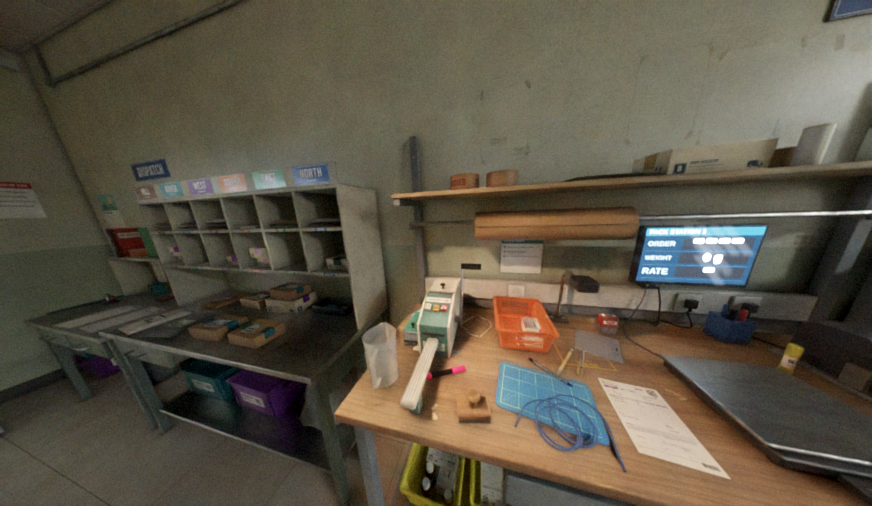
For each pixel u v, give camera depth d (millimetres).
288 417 1206
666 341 785
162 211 1313
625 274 937
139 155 1594
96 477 1106
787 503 358
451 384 632
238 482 1060
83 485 1074
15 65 1615
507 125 909
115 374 1861
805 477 390
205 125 1350
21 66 1652
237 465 1133
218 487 1043
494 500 801
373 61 985
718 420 497
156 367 1722
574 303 982
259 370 795
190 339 998
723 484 385
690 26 698
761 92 694
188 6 1164
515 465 434
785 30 649
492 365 702
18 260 1656
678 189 813
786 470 401
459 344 819
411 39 921
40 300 1742
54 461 1190
